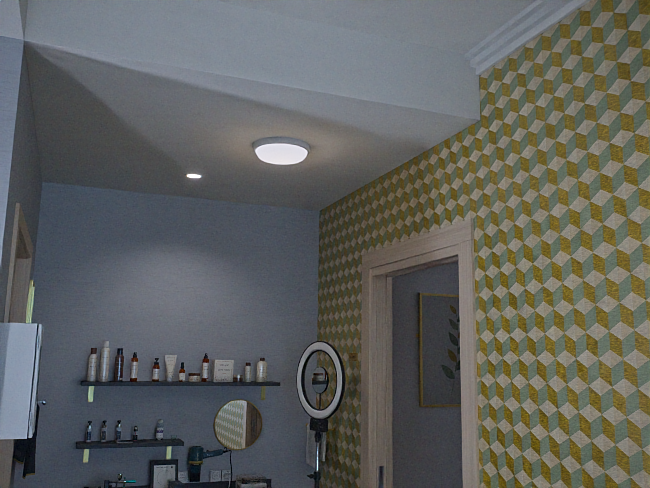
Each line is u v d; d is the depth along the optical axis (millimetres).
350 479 3765
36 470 3694
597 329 2103
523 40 2552
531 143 2485
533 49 2519
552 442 2253
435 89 2754
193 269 4202
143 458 3914
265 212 4445
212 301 4216
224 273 4274
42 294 3847
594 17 2226
